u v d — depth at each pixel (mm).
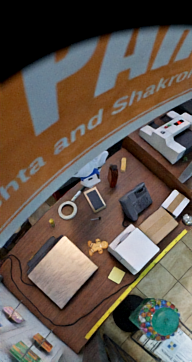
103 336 2186
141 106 251
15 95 96
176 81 237
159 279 2437
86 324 1515
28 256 1367
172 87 249
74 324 1493
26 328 970
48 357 911
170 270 2460
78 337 1506
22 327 933
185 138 1317
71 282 1409
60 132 183
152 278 2416
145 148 1367
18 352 621
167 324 1237
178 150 1290
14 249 1333
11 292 1374
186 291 2525
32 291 1396
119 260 1523
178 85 253
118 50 119
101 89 162
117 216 1509
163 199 1584
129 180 1504
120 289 1554
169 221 1510
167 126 1240
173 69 201
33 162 192
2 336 679
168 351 1681
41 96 117
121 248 1389
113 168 1269
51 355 965
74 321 1492
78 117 182
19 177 193
